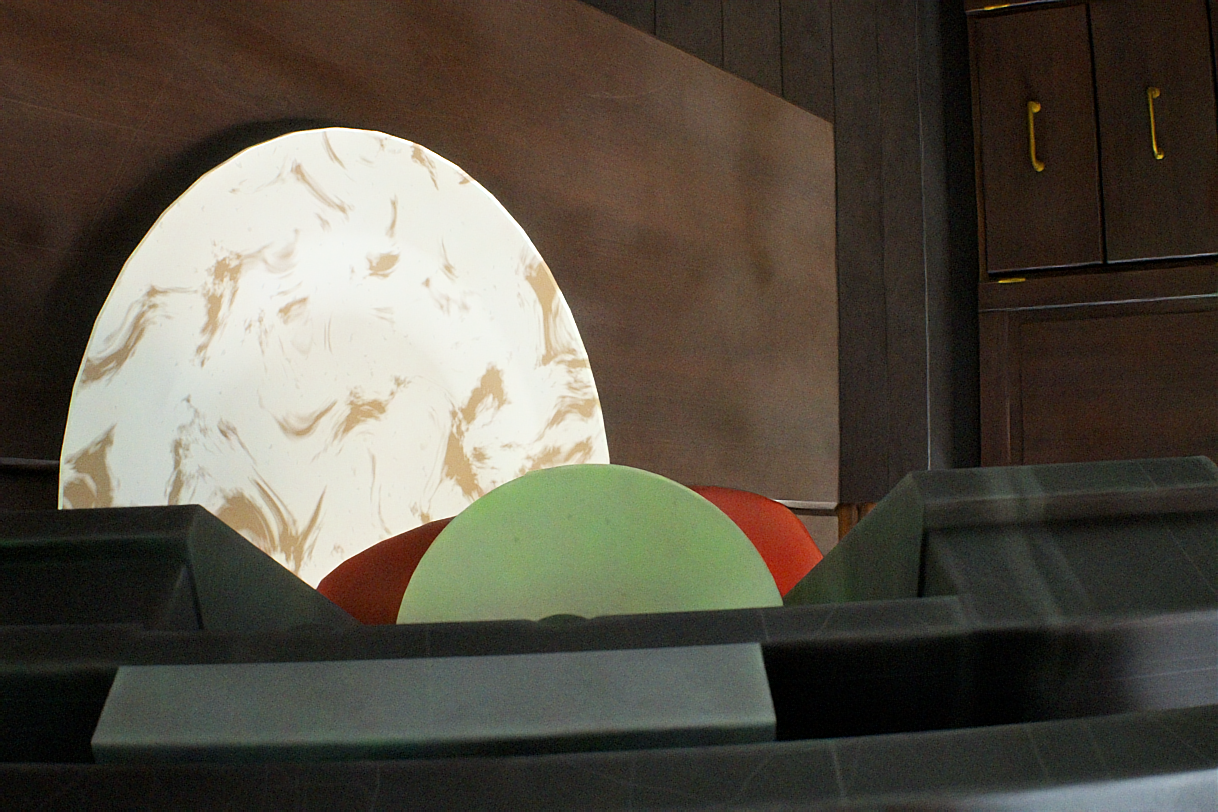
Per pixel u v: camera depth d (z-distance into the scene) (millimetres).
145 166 427
